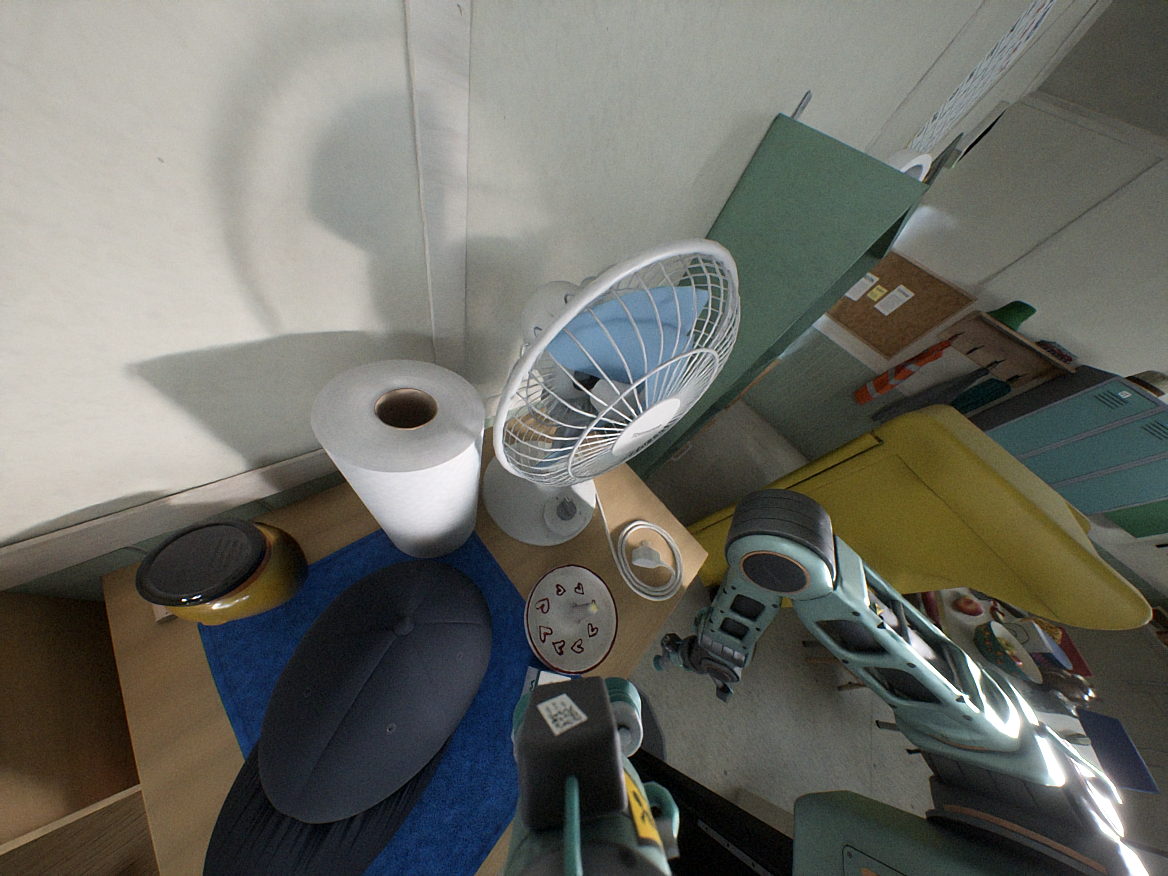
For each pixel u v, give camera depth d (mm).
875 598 258
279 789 156
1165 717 1469
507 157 217
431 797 239
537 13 166
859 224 362
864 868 252
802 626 1764
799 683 1519
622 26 197
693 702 1271
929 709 240
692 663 505
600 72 211
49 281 126
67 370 149
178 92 115
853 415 2801
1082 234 1606
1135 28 1062
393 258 219
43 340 137
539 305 251
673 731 1174
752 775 1177
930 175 1558
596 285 134
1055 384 1821
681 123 291
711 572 1616
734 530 282
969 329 2053
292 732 162
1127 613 561
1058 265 1702
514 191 240
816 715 1444
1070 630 2007
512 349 400
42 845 213
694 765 1127
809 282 424
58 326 137
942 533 795
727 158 378
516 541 411
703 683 1338
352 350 253
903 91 557
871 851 257
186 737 210
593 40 193
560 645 344
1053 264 1713
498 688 302
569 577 402
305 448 295
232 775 209
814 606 257
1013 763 214
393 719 178
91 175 115
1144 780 969
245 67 120
